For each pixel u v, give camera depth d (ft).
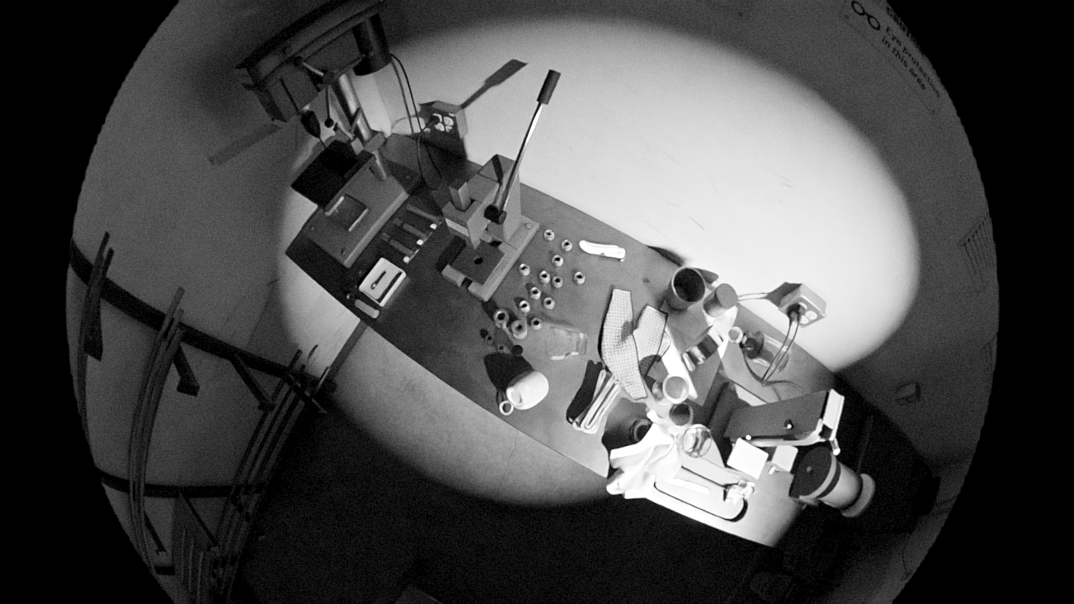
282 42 1.257
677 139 2.062
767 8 0.866
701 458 2.545
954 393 1.174
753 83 1.336
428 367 2.851
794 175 1.645
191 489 2.346
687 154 2.121
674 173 2.352
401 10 1.987
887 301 1.657
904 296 1.464
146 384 1.509
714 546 4.451
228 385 3.063
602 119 2.290
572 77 2.067
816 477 1.902
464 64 2.394
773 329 2.988
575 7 1.510
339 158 2.615
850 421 2.573
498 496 4.920
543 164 3.146
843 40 0.676
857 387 2.671
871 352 2.159
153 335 1.724
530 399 2.492
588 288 3.119
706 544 4.483
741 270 2.748
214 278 2.418
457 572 4.379
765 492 2.399
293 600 3.660
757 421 2.083
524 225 3.217
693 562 4.364
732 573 4.174
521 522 4.762
